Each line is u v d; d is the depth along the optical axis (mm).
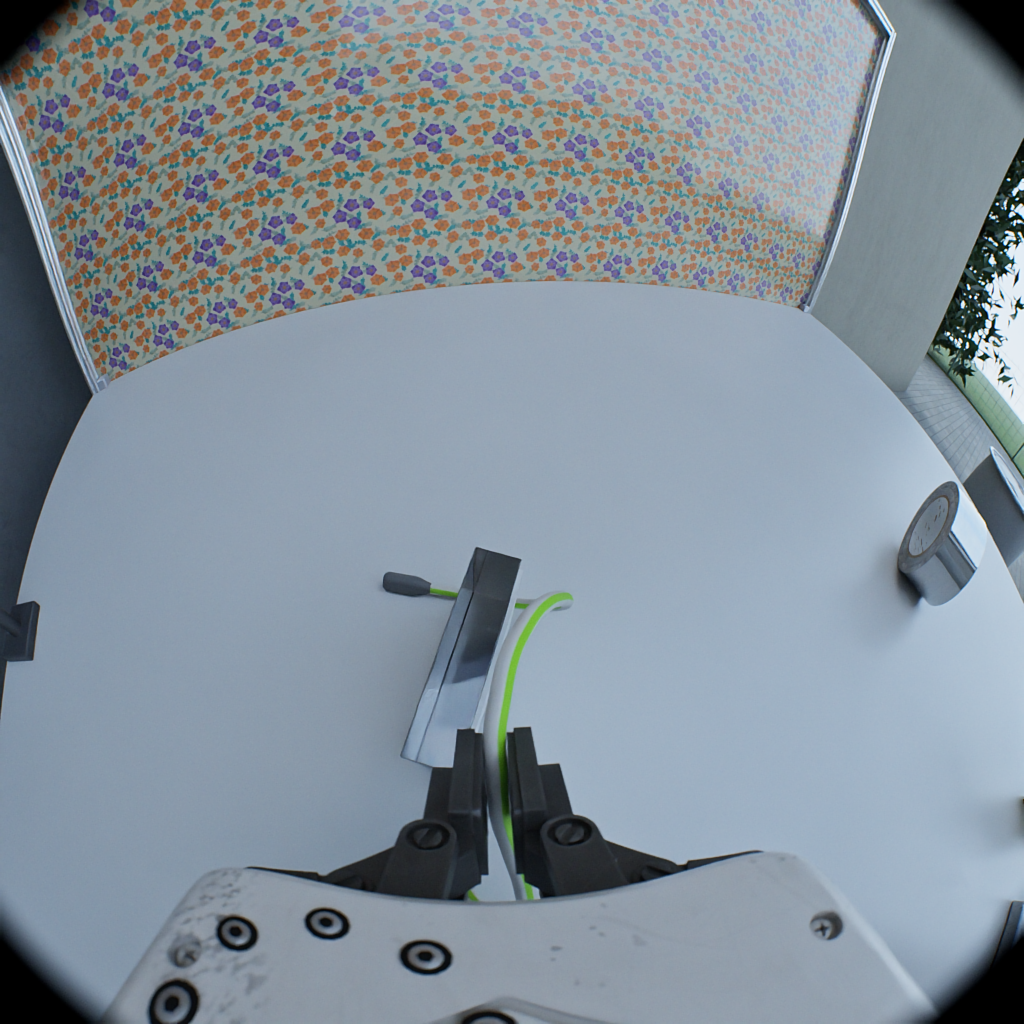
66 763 106
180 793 139
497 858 158
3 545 194
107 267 260
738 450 374
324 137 299
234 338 437
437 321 467
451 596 250
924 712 191
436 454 330
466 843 67
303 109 253
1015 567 1330
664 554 290
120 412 340
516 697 220
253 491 290
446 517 294
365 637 233
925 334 1966
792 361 541
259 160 284
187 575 237
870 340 1728
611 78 310
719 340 529
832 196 498
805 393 480
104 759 127
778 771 186
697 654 243
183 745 162
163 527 257
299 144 292
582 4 195
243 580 243
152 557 239
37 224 127
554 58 276
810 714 211
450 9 186
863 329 1613
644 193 486
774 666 237
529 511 303
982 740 145
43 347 275
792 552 301
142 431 322
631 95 336
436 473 318
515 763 91
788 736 202
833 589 279
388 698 212
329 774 177
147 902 70
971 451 2412
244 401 357
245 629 222
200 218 303
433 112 320
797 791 174
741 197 506
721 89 315
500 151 391
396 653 230
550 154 409
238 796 153
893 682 218
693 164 446
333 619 237
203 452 311
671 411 398
